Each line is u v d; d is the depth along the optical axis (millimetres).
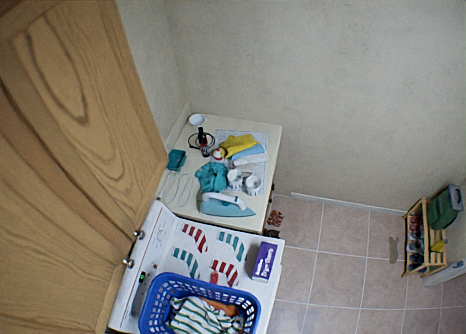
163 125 1539
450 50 896
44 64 331
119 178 641
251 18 1173
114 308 993
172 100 1587
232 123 1781
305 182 2222
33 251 363
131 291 1060
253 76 1482
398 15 895
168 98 1528
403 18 896
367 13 957
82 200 521
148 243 1193
